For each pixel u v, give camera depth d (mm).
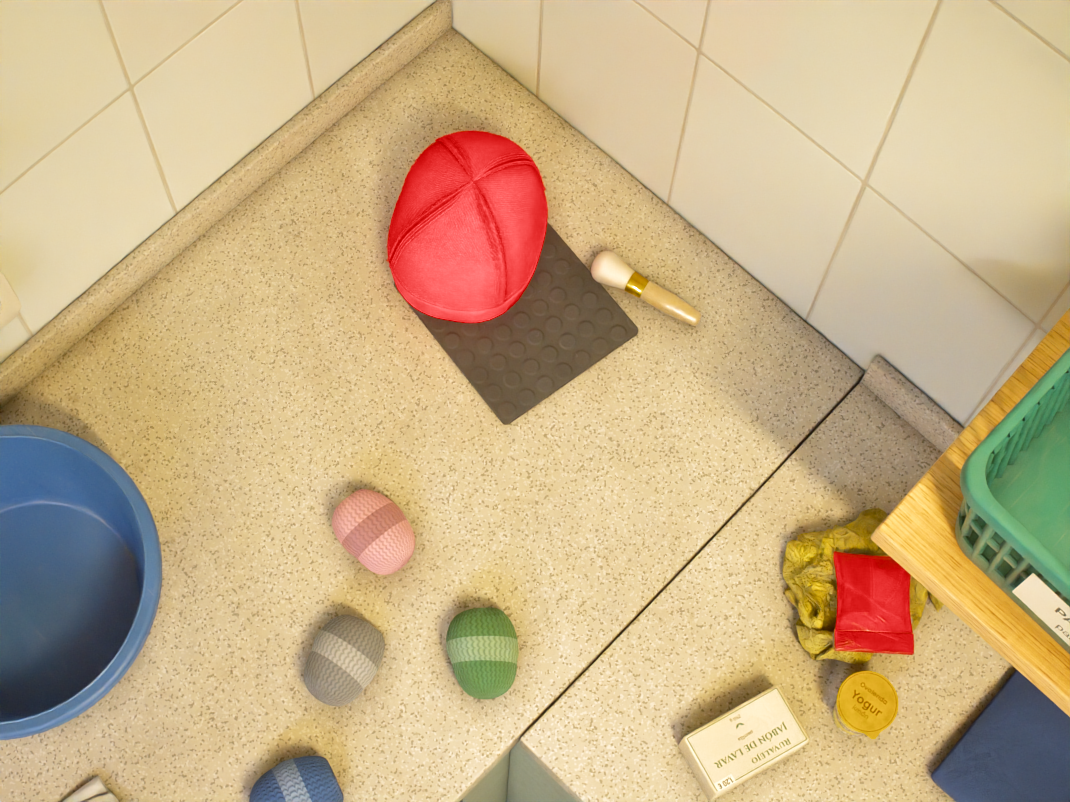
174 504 1518
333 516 1478
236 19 1437
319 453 1541
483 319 1588
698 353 1588
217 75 1479
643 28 1447
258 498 1522
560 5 1535
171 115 1465
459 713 1438
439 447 1545
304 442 1546
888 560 1435
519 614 1477
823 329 1593
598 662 1459
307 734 1429
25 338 1533
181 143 1513
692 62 1424
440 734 1430
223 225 1644
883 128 1269
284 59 1553
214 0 1389
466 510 1519
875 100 1251
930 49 1151
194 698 1441
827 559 1447
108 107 1376
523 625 1473
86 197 1448
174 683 1446
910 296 1419
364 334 1594
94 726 1428
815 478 1535
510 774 1905
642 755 1423
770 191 1481
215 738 1426
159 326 1596
